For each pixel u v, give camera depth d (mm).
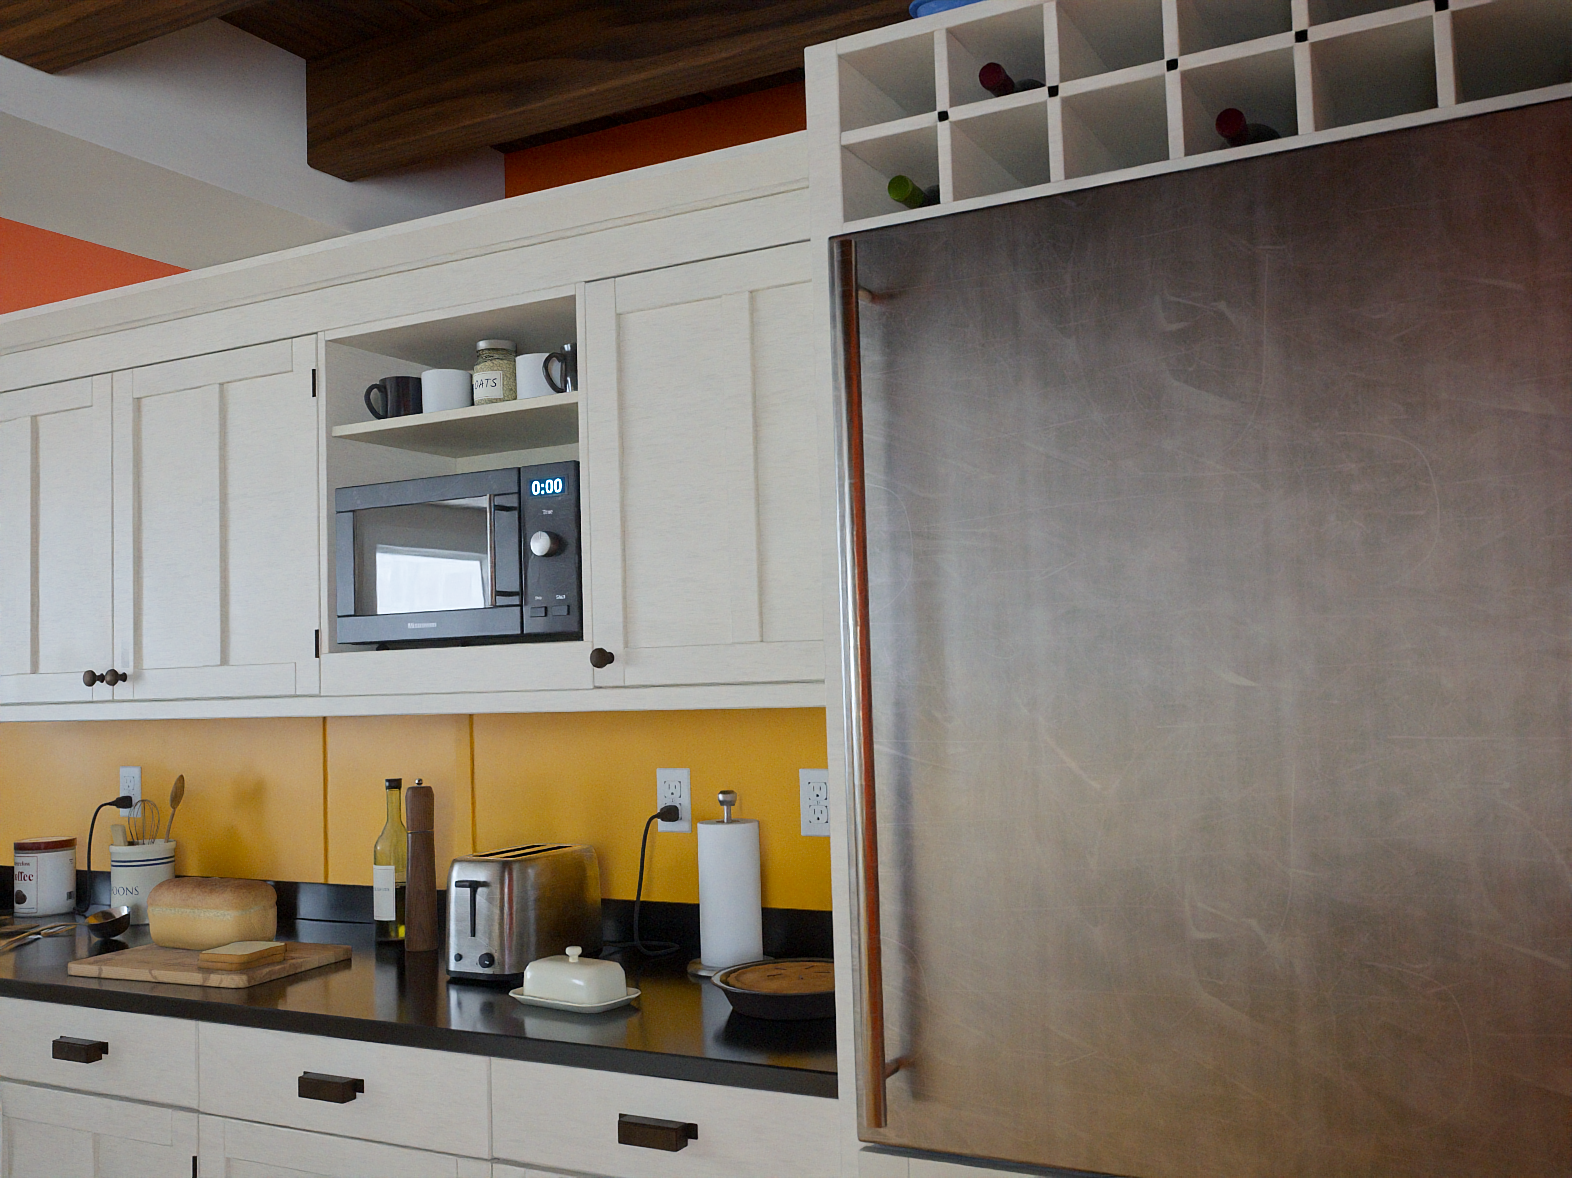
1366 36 1489
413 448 2704
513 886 2287
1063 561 1535
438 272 2430
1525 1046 1313
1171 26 1566
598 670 2244
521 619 2332
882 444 1640
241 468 2650
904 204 1759
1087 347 1532
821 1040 1865
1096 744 1510
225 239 2469
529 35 2151
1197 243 1482
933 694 1598
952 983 1574
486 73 2187
